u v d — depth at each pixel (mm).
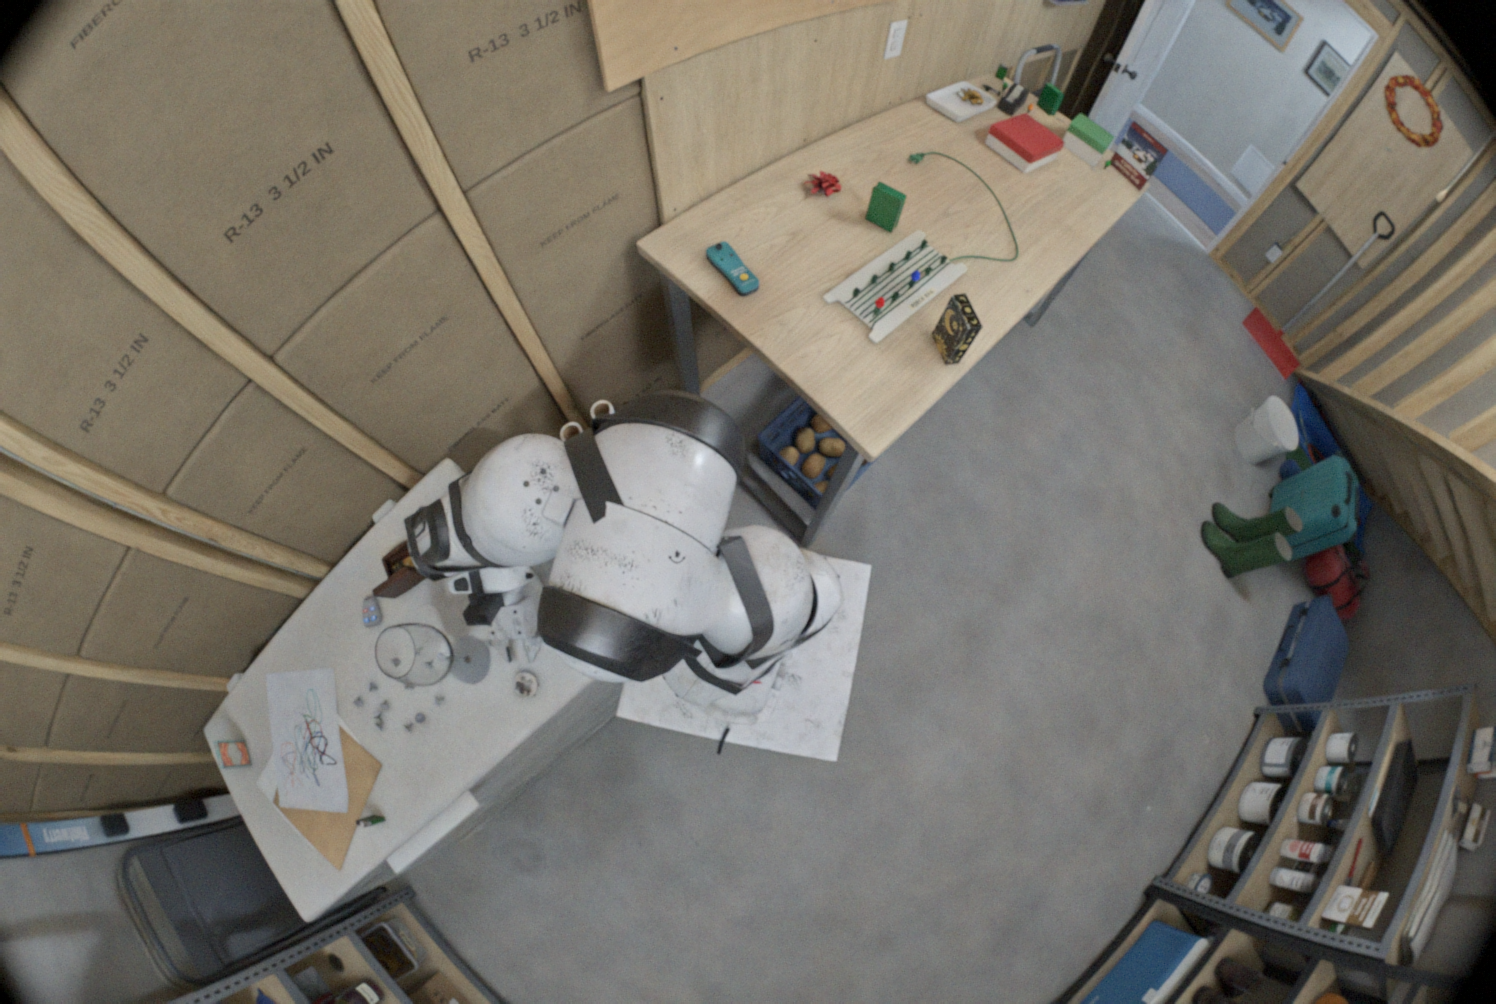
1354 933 502
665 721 972
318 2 283
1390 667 1083
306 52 328
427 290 788
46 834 354
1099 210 1103
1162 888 1311
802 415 1872
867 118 1189
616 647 332
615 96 725
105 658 562
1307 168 1270
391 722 811
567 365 1263
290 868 714
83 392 340
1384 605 1300
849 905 1448
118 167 219
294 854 725
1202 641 1640
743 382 1925
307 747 785
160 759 828
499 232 812
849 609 1025
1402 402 885
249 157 376
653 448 365
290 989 672
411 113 507
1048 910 1398
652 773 1576
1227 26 1439
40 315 216
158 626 681
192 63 214
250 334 561
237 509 741
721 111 885
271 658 835
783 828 1526
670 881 1478
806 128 1086
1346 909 509
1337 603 1495
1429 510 968
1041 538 1765
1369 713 1093
